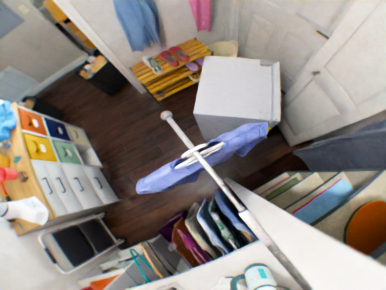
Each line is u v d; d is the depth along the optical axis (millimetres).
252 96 979
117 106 2009
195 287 551
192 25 1366
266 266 533
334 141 664
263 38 1430
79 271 1011
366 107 665
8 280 540
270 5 1038
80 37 2090
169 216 1671
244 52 1851
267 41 1427
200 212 1010
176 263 1372
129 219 1694
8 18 1076
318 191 576
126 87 2060
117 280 742
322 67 804
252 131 531
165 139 1858
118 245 1632
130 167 1823
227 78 1019
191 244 791
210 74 1036
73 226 1257
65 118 2054
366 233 329
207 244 806
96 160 1845
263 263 554
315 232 130
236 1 1192
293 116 1379
